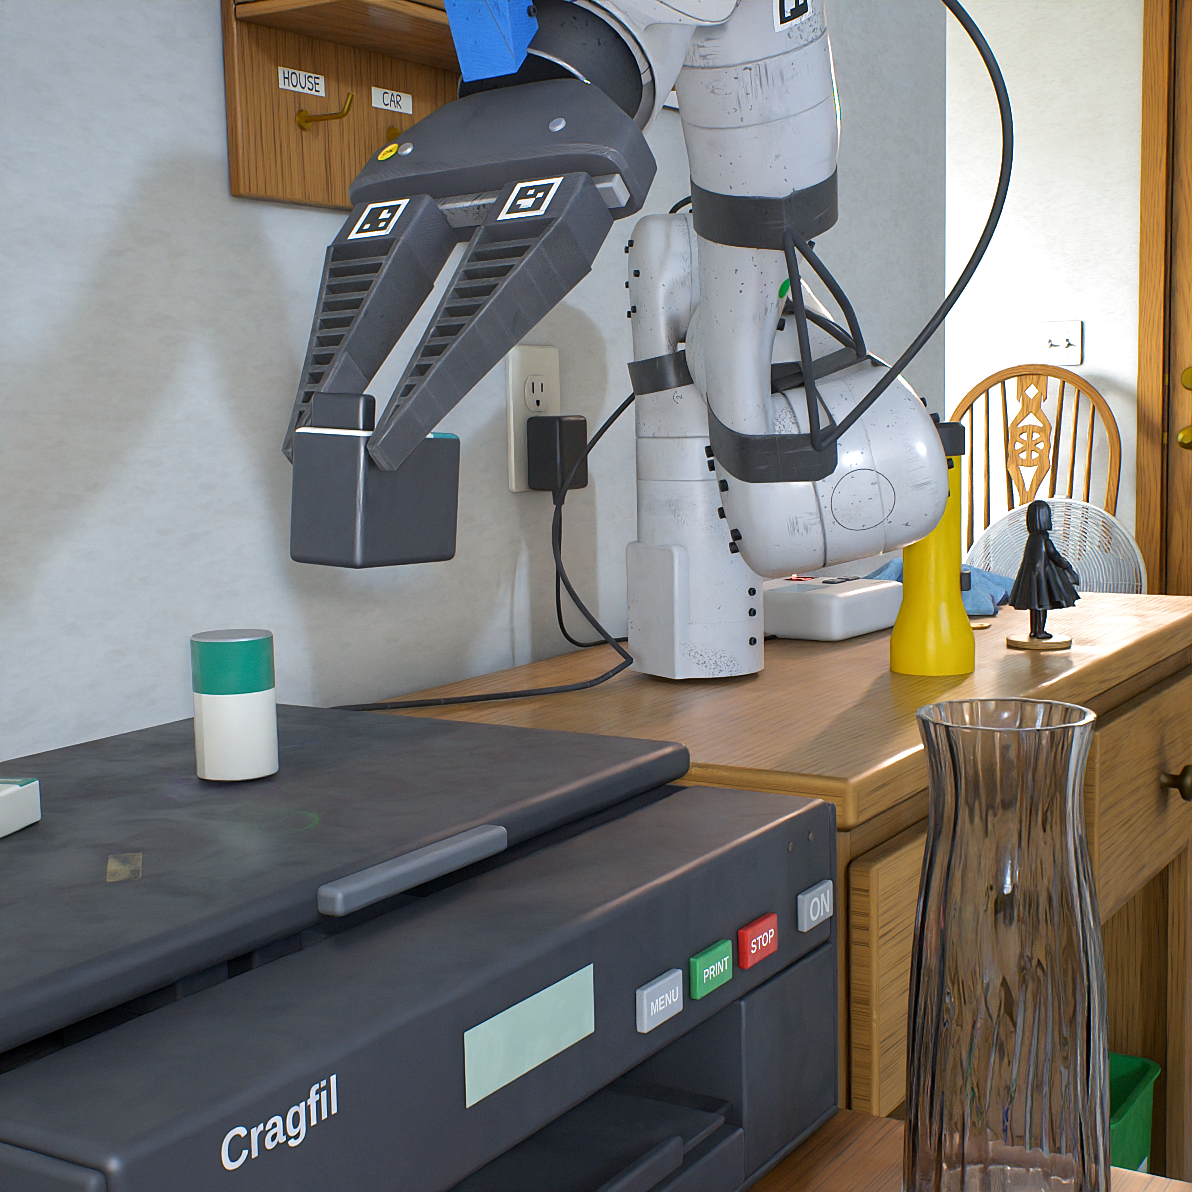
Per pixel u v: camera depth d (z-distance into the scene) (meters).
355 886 0.597
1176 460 4.552
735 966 0.702
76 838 0.660
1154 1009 1.752
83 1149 0.431
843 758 1.002
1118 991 1.769
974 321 4.788
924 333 0.811
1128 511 4.626
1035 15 4.617
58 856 0.634
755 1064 0.721
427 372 0.538
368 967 0.559
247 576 1.137
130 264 1.042
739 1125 0.718
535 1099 0.582
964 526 4.864
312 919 0.593
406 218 0.598
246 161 1.104
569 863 0.677
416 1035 0.525
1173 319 4.519
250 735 0.742
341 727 0.870
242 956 0.695
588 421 1.480
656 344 1.239
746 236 0.793
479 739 0.832
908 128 2.045
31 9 0.975
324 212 1.186
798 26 0.749
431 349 0.548
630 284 1.270
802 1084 0.761
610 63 0.615
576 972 0.599
